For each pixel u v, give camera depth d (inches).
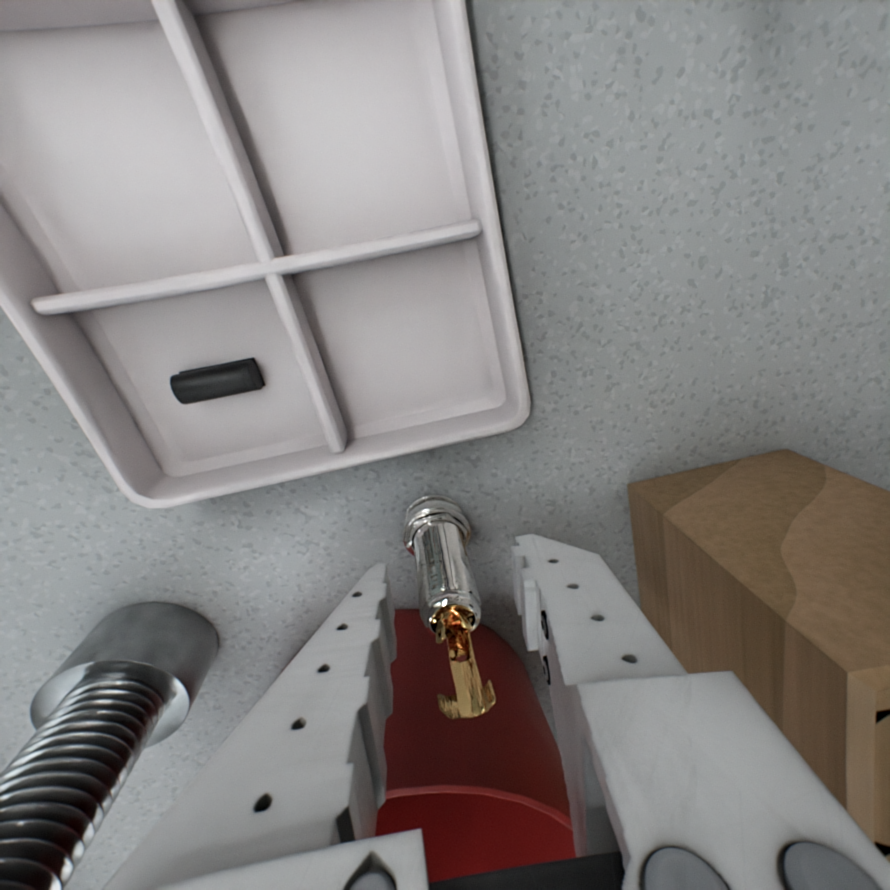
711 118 4.17
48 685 4.47
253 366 4.16
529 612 3.79
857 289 4.89
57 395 4.33
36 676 5.35
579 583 3.58
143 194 3.74
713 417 5.23
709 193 4.38
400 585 5.53
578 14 3.81
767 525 4.25
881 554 3.72
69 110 3.53
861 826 3.36
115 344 4.08
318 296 4.13
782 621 3.34
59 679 4.47
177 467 4.49
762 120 4.23
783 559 3.83
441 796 6.49
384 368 4.43
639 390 5.00
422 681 4.59
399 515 5.19
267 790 2.28
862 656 2.99
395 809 6.40
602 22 3.85
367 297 4.18
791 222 4.57
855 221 4.65
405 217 3.99
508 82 3.89
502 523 5.39
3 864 3.34
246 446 4.54
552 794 4.04
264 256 3.56
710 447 5.36
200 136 3.65
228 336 4.16
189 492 4.08
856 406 5.39
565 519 5.48
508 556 5.57
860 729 3.04
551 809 3.92
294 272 3.74
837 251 4.73
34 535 4.77
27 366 4.22
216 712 5.85
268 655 5.65
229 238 3.90
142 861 2.08
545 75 3.91
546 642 3.52
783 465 5.12
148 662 4.55
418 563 4.27
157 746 5.91
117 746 4.14
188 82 3.19
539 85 3.93
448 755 3.91
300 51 3.55
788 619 3.31
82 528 4.80
